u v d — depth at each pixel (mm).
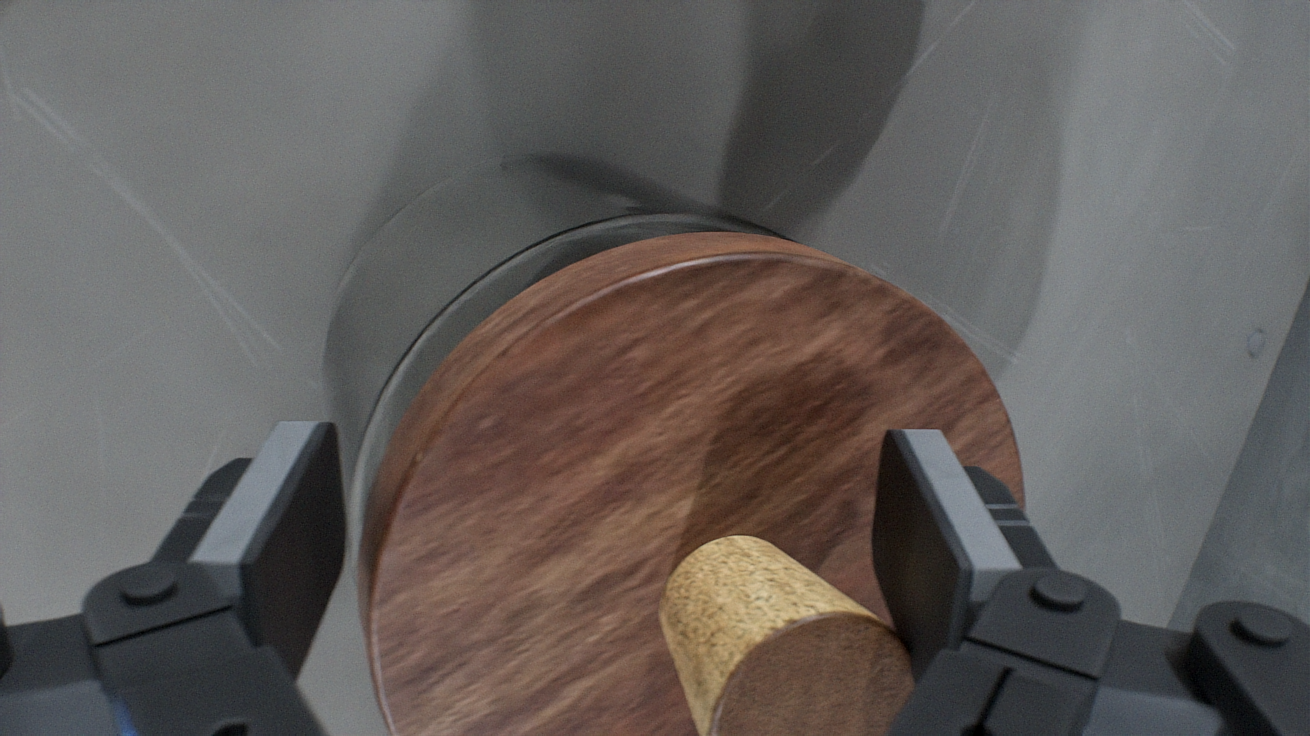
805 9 266
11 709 100
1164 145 311
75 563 246
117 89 223
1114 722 108
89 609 105
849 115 278
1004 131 293
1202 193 321
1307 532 327
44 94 219
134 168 228
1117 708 108
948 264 299
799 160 276
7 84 216
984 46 284
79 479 242
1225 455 353
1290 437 339
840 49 272
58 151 223
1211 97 312
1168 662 111
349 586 269
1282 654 104
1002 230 301
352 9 234
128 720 86
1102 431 333
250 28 228
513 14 245
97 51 220
